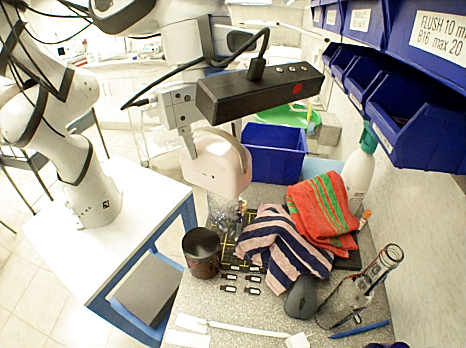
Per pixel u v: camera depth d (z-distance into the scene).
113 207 0.572
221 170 0.306
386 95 0.245
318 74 0.195
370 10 0.168
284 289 0.403
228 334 0.349
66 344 0.888
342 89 0.393
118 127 2.757
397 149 0.192
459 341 0.184
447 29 0.077
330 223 0.457
